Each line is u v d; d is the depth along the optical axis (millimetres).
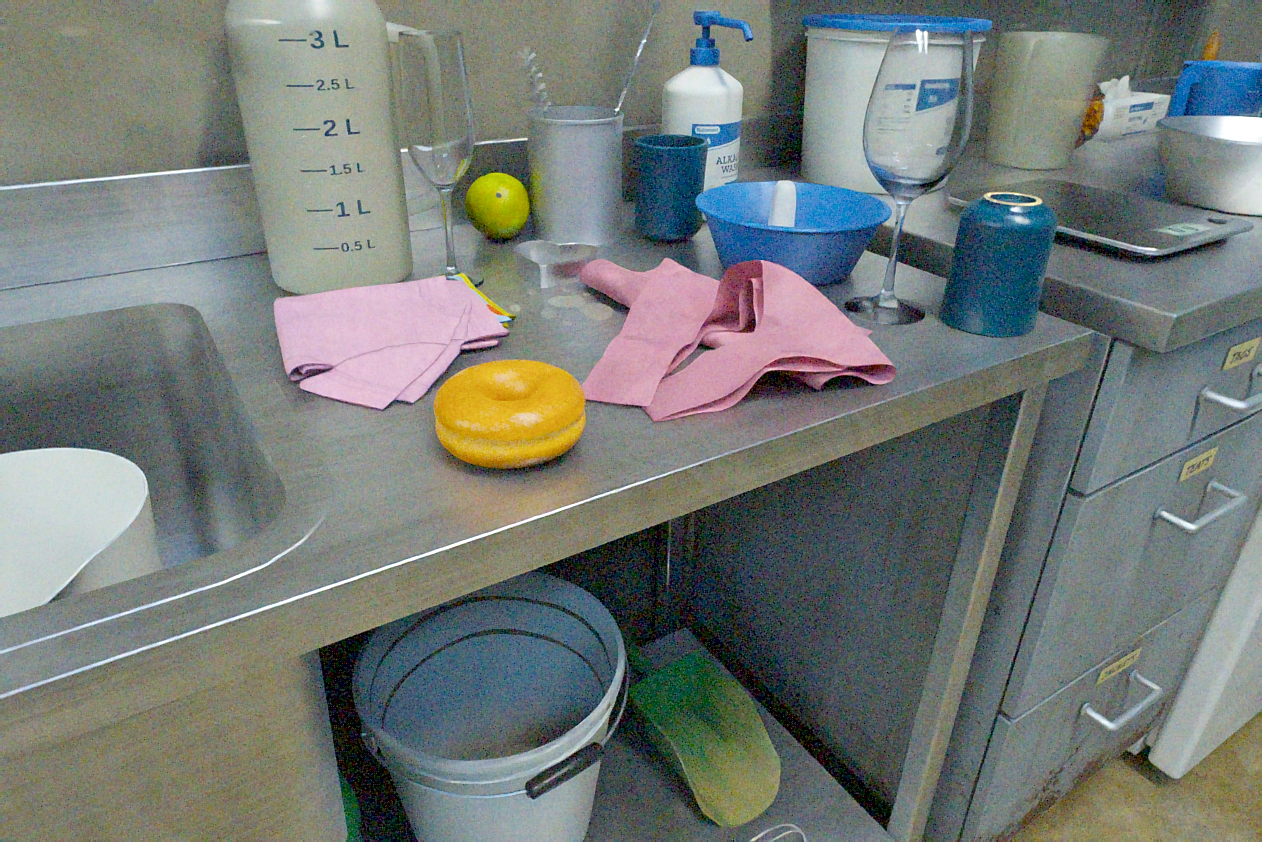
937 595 988
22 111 724
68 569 679
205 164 815
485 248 889
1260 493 1108
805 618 1221
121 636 373
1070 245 858
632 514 496
